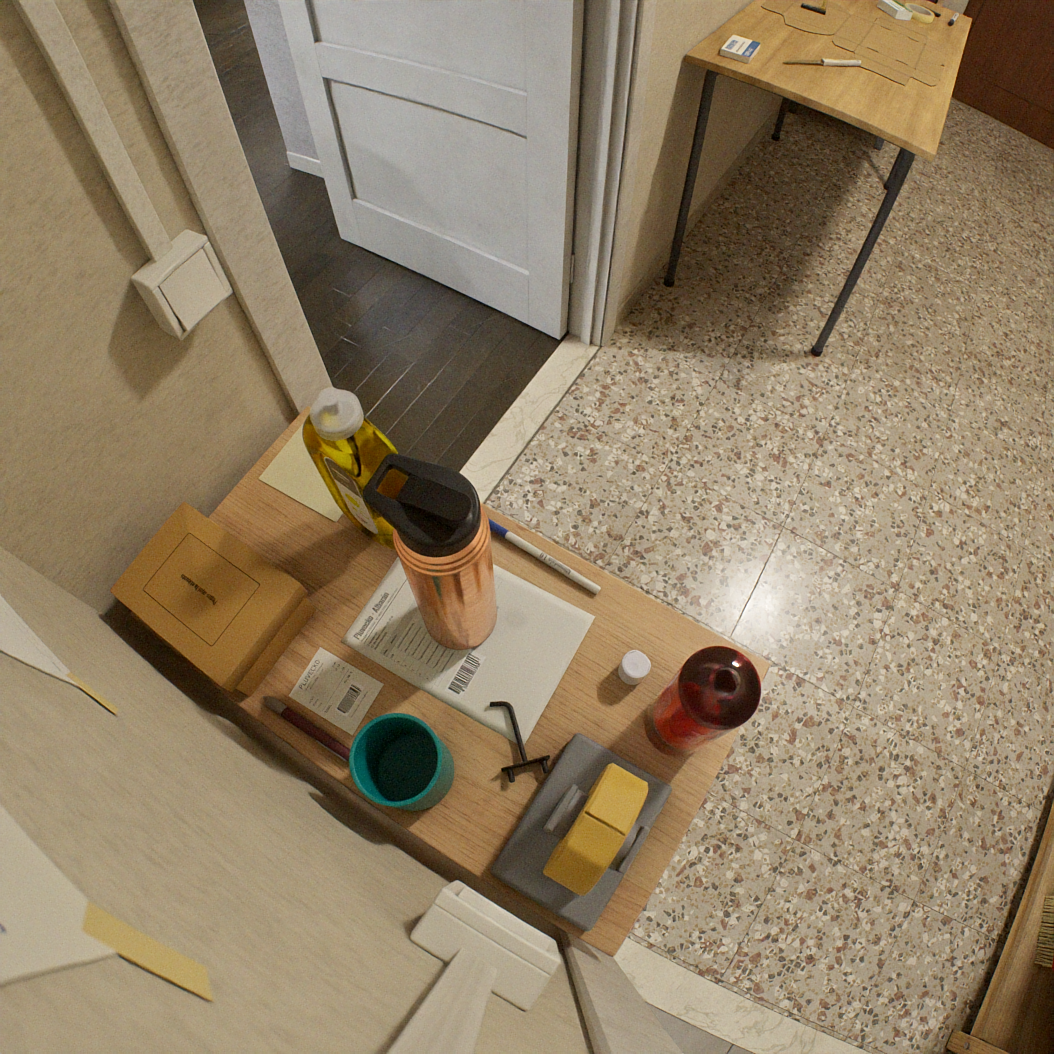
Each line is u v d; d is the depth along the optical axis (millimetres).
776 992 1126
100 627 561
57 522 550
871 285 1994
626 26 1038
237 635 583
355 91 1498
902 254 2077
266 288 644
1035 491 1647
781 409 1759
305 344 747
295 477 737
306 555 695
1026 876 1188
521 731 613
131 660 529
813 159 2322
